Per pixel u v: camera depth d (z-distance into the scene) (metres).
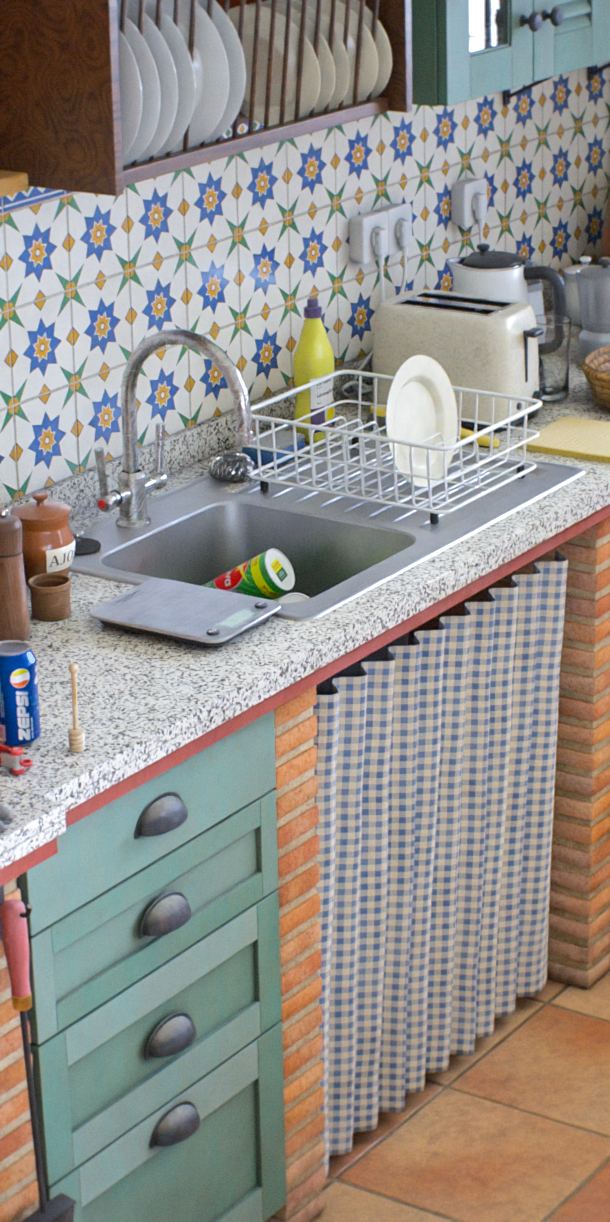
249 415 3.836
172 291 4.197
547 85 5.073
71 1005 3.278
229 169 4.265
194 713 3.327
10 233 3.846
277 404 4.476
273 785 3.575
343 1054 3.947
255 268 4.374
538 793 4.317
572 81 5.152
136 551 3.955
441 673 3.921
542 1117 4.153
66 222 3.947
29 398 3.952
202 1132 3.595
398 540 3.966
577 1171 3.999
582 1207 3.905
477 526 3.968
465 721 4.073
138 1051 3.432
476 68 4.277
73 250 3.973
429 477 3.968
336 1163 4.041
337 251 4.569
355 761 3.777
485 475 4.228
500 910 4.323
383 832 3.889
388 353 4.487
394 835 3.951
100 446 4.114
